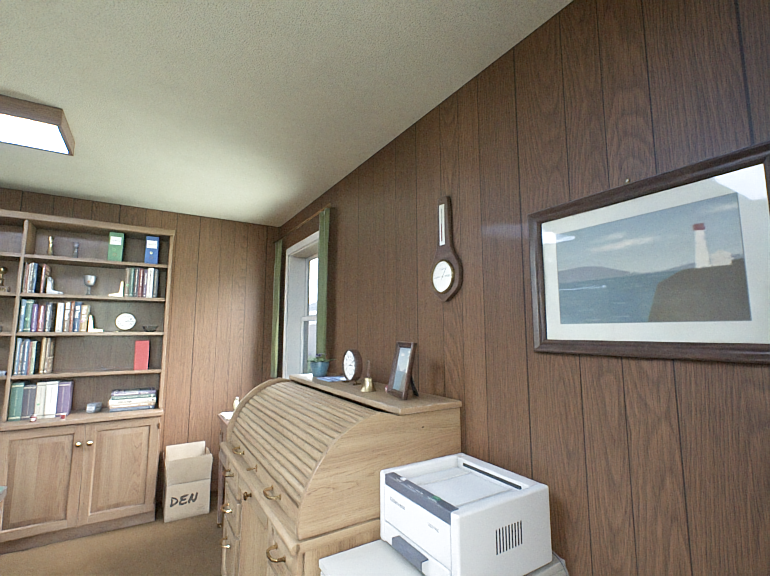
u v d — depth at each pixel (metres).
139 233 3.062
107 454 2.701
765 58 0.830
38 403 2.644
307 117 1.907
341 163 2.429
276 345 3.510
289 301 3.527
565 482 1.155
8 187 2.838
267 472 1.554
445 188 1.717
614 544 1.028
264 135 2.083
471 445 1.488
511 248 1.382
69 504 2.569
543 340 1.230
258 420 1.914
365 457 1.294
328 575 1.066
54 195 2.993
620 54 1.094
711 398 0.873
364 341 2.262
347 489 1.249
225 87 1.673
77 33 1.371
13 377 2.576
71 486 2.584
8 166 2.477
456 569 0.934
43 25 1.336
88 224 2.850
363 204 2.379
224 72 1.576
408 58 1.495
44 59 1.502
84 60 1.508
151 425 2.852
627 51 1.078
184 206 3.267
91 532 2.638
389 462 1.340
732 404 0.841
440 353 1.677
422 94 1.722
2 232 2.808
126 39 1.399
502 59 1.475
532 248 1.280
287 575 1.229
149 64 1.530
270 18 1.305
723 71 0.891
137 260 3.229
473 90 1.601
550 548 1.104
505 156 1.432
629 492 1.005
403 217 1.990
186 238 3.450
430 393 1.718
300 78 1.613
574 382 1.150
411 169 1.955
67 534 2.572
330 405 1.649
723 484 0.846
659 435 0.955
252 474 1.689
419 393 1.701
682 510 0.906
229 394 3.506
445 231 1.665
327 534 1.190
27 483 2.474
